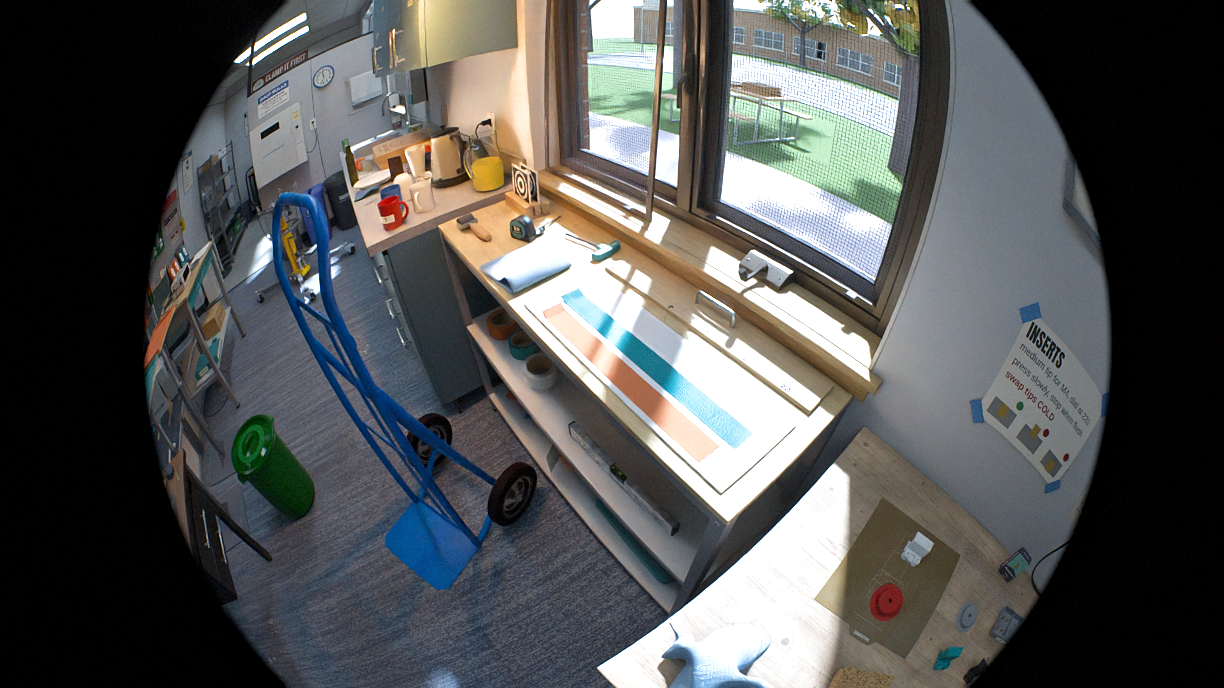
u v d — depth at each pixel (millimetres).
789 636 464
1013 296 395
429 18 843
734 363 803
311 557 1198
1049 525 342
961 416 543
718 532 607
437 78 1809
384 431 1057
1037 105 196
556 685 996
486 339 1468
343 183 3075
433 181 1522
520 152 1406
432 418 1525
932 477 631
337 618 1023
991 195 369
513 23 1028
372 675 873
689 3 697
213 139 2522
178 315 1128
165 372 1299
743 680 368
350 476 1537
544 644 1113
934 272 511
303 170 2919
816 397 724
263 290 2534
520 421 1679
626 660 455
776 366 783
